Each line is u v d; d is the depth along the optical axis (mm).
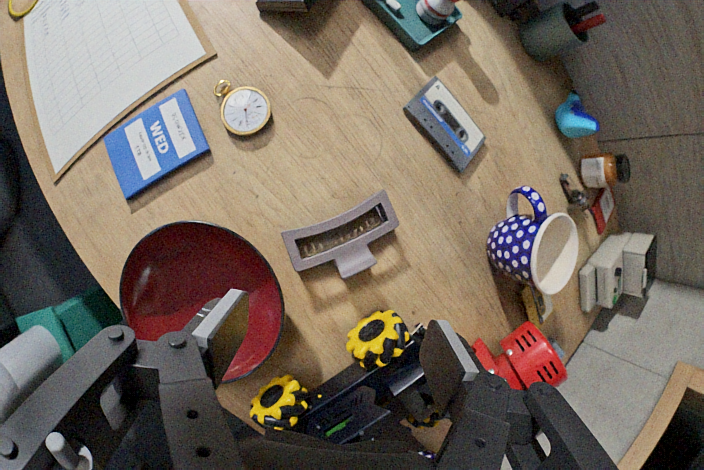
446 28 277
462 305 339
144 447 866
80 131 189
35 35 138
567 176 364
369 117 282
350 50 269
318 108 266
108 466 656
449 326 106
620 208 455
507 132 339
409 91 292
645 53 228
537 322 380
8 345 178
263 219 261
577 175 397
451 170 316
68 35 161
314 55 259
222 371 82
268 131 255
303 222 273
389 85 285
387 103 286
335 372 297
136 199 222
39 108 163
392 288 307
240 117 237
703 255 278
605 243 428
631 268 370
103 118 197
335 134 274
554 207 381
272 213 263
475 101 319
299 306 279
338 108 272
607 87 333
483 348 333
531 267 254
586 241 422
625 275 388
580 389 406
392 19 260
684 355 256
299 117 262
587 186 395
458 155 305
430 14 267
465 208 327
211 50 225
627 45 248
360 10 267
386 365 261
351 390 253
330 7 257
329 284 286
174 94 215
